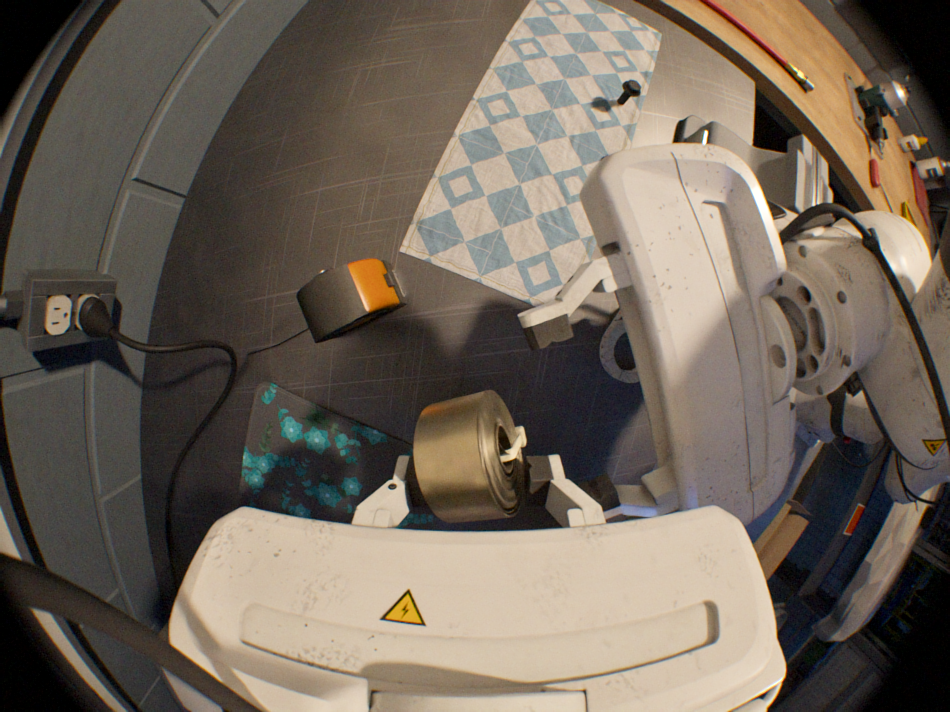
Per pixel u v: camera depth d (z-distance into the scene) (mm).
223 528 94
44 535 128
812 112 295
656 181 111
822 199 199
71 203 136
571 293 130
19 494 101
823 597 827
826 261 97
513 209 317
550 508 141
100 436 253
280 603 76
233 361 302
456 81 296
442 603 82
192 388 331
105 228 195
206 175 296
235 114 286
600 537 100
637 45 287
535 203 317
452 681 62
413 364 336
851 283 89
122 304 259
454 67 293
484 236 320
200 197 300
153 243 279
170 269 310
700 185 109
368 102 296
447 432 130
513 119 304
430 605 81
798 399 532
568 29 284
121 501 298
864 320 87
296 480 346
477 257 323
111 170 169
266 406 334
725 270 118
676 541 93
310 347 330
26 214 84
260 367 331
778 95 307
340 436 340
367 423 342
